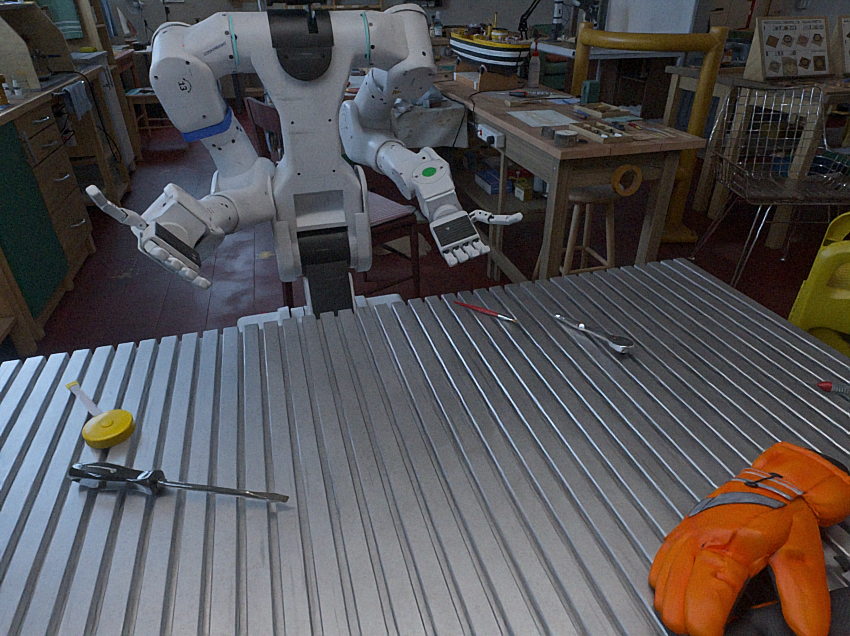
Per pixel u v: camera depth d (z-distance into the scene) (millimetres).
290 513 588
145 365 821
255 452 666
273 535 578
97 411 726
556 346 873
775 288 2566
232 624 485
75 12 3665
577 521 578
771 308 2406
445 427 720
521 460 657
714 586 444
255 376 796
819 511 542
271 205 1150
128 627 493
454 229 1031
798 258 2850
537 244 3017
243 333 899
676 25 4661
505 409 732
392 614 505
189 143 4904
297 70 1005
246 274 2710
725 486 576
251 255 2904
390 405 748
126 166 3977
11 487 620
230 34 1030
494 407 736
